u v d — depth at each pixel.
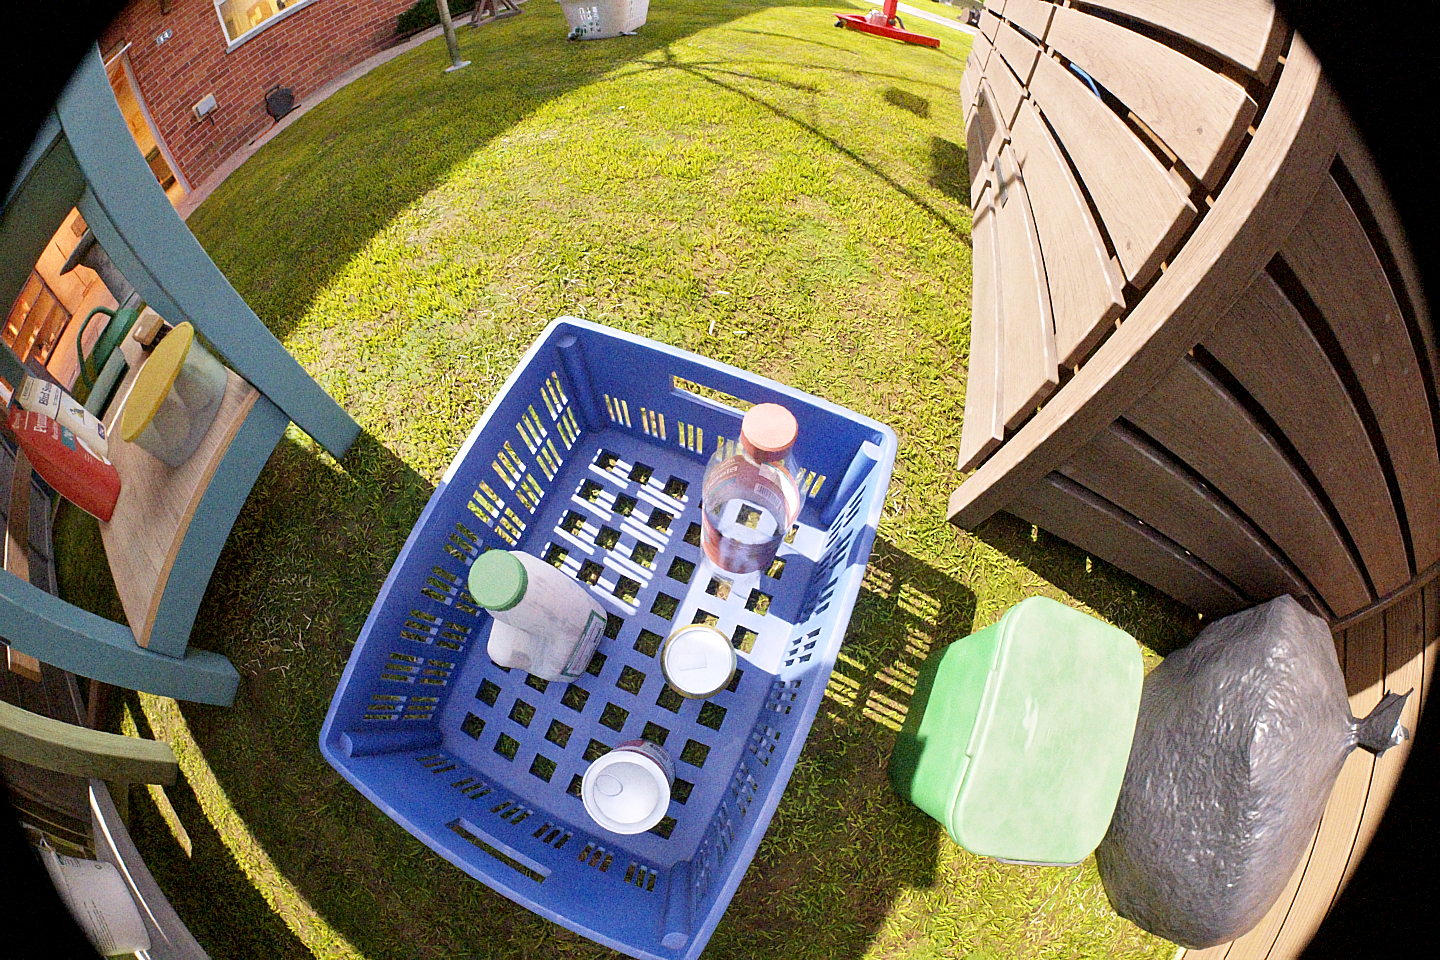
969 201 0.882
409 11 2.299
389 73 1.744
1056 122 0.355
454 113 1.123
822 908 0.370
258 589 0.500
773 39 1.470
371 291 0.731
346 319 0.706
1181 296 0.174
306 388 0.475
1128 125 0.332
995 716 0.279
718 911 0.231
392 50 2.414
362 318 0.709
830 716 0.461
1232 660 0.237
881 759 0.443
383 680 0.330
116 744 0.224
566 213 0.805
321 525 0.544
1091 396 0.289
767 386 0.389
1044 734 0.270
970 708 0.323
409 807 0.264
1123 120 0.436
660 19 1.699
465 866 0.236
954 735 0.327
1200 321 0.174
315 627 0.484
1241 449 0.219
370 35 2.329
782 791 0.267
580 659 0.424
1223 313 0.155
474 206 0.839
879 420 0.607
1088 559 0.530
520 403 0.413
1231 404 0.202
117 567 0.289
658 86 1.130
